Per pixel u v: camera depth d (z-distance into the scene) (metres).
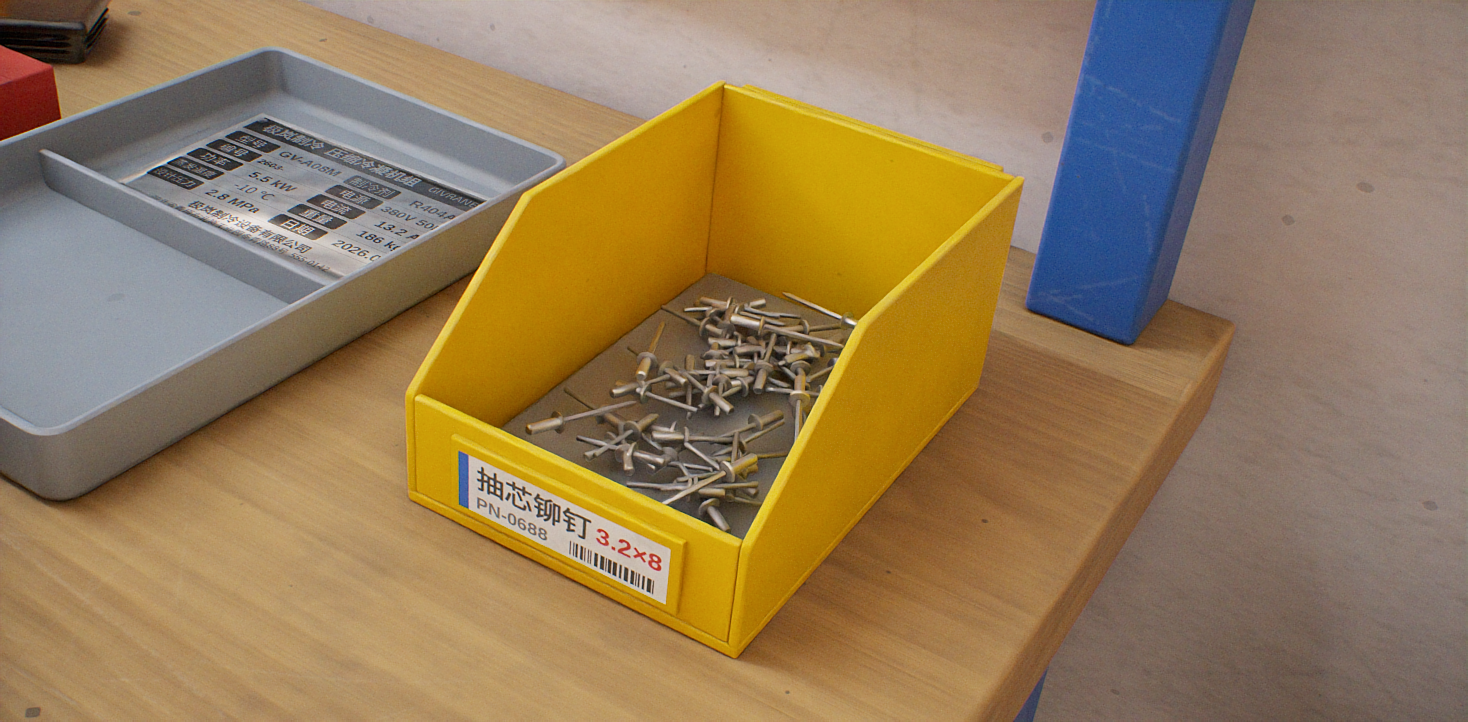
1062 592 0.421
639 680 0.376
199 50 0.660
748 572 0.369
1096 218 0.508
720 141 0.502
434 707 0.363
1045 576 0.422
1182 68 0.471
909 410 0.437
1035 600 0.413
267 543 0.406
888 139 0.469
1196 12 0.461
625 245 0.474
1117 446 0.476
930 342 0.431
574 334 0.467
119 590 0.386
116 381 0.452
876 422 0.414
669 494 0.409
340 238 0.530
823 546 0.413
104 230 0.522
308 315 0.461
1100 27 0.478
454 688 0.369
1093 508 0.449
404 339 0.491
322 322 0.468
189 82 0.581
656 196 0.480
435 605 0.392
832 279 0.503
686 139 0.484
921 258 0.482
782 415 0.443
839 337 0.476
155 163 0.563
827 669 0.385
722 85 0.492
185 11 0.694
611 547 0.386
